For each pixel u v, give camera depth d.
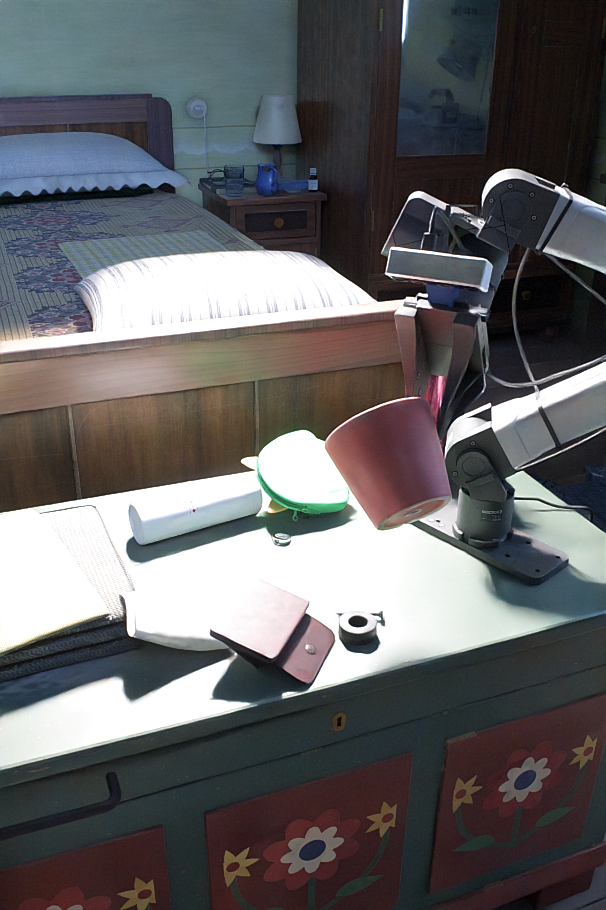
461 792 0.925
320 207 2.865
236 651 0.791
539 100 2.735
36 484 1.168
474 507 0.955
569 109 2.788
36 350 1.072
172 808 0.781
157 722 0.730
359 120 2.609
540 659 0.885
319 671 0.793
